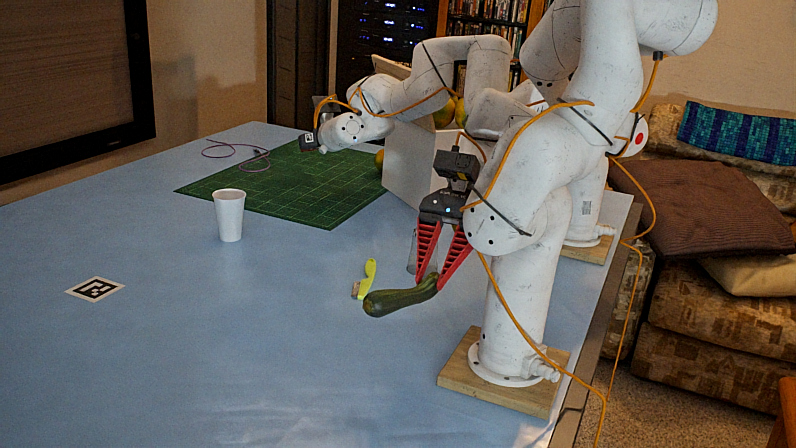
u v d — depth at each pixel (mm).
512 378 1015
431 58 1316
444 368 1043
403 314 1220
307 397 983
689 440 2346
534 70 992
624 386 2613
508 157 826
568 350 1150
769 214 2434
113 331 1102
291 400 974
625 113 824
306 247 1450
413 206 1704
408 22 3574
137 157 2749
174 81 2848
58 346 1053
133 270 1298
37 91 2242
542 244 951
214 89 3102
